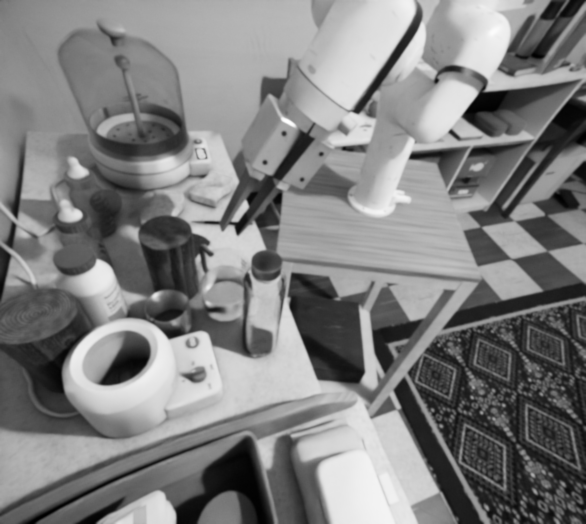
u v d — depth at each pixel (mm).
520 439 1508
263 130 405
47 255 705
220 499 440
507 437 1503
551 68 1893
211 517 429
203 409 555
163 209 797
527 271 2202
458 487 1352
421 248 838
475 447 1455
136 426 489
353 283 1936
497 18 582
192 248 607
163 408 506
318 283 1900
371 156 809
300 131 399
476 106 2260
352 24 337
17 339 439
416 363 1664
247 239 810
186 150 869
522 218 2567
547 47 1997
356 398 567
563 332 1919
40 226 750
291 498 497
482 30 579
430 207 951
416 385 1591
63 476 487
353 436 517
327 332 1414
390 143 765
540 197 2713
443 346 1748
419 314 1861
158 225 591
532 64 1887
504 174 2366
